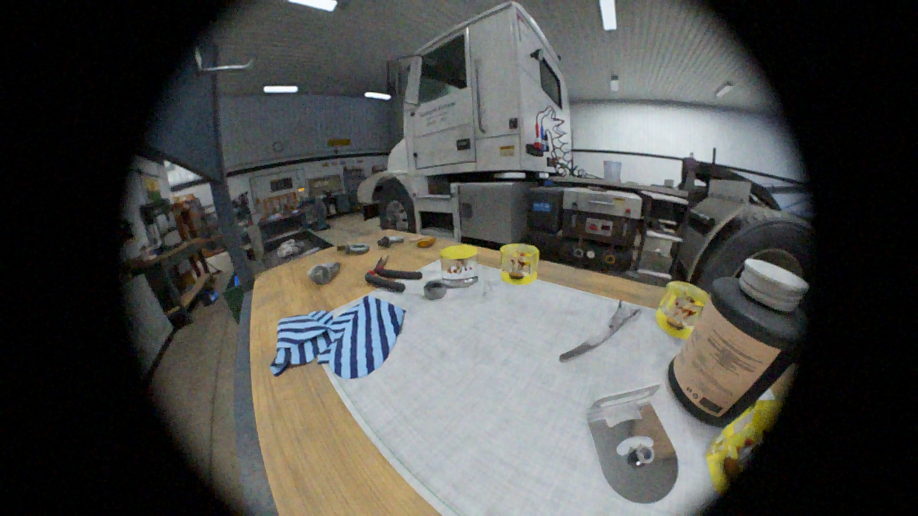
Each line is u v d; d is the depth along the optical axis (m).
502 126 1.597
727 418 0.061
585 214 1.389
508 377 0.168
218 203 0.271
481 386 0.161
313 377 0.158
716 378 0.073
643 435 0.087
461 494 0.078
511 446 0.107
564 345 0.196
